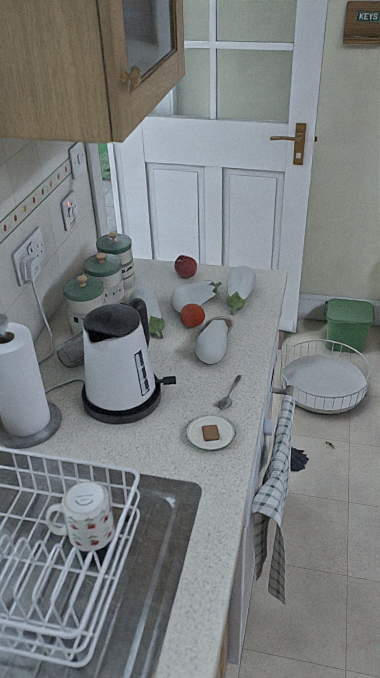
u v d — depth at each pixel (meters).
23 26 1.003
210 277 1.761
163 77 1.305
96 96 1.048
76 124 1.088
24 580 1.000
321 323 3.107
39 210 1.475
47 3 0.973
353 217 2.773
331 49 2.372
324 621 1.845
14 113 1.101
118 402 1.259
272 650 1.779
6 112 1.103
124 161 2.695
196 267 1.741
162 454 1.211
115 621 0.937
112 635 0.921
